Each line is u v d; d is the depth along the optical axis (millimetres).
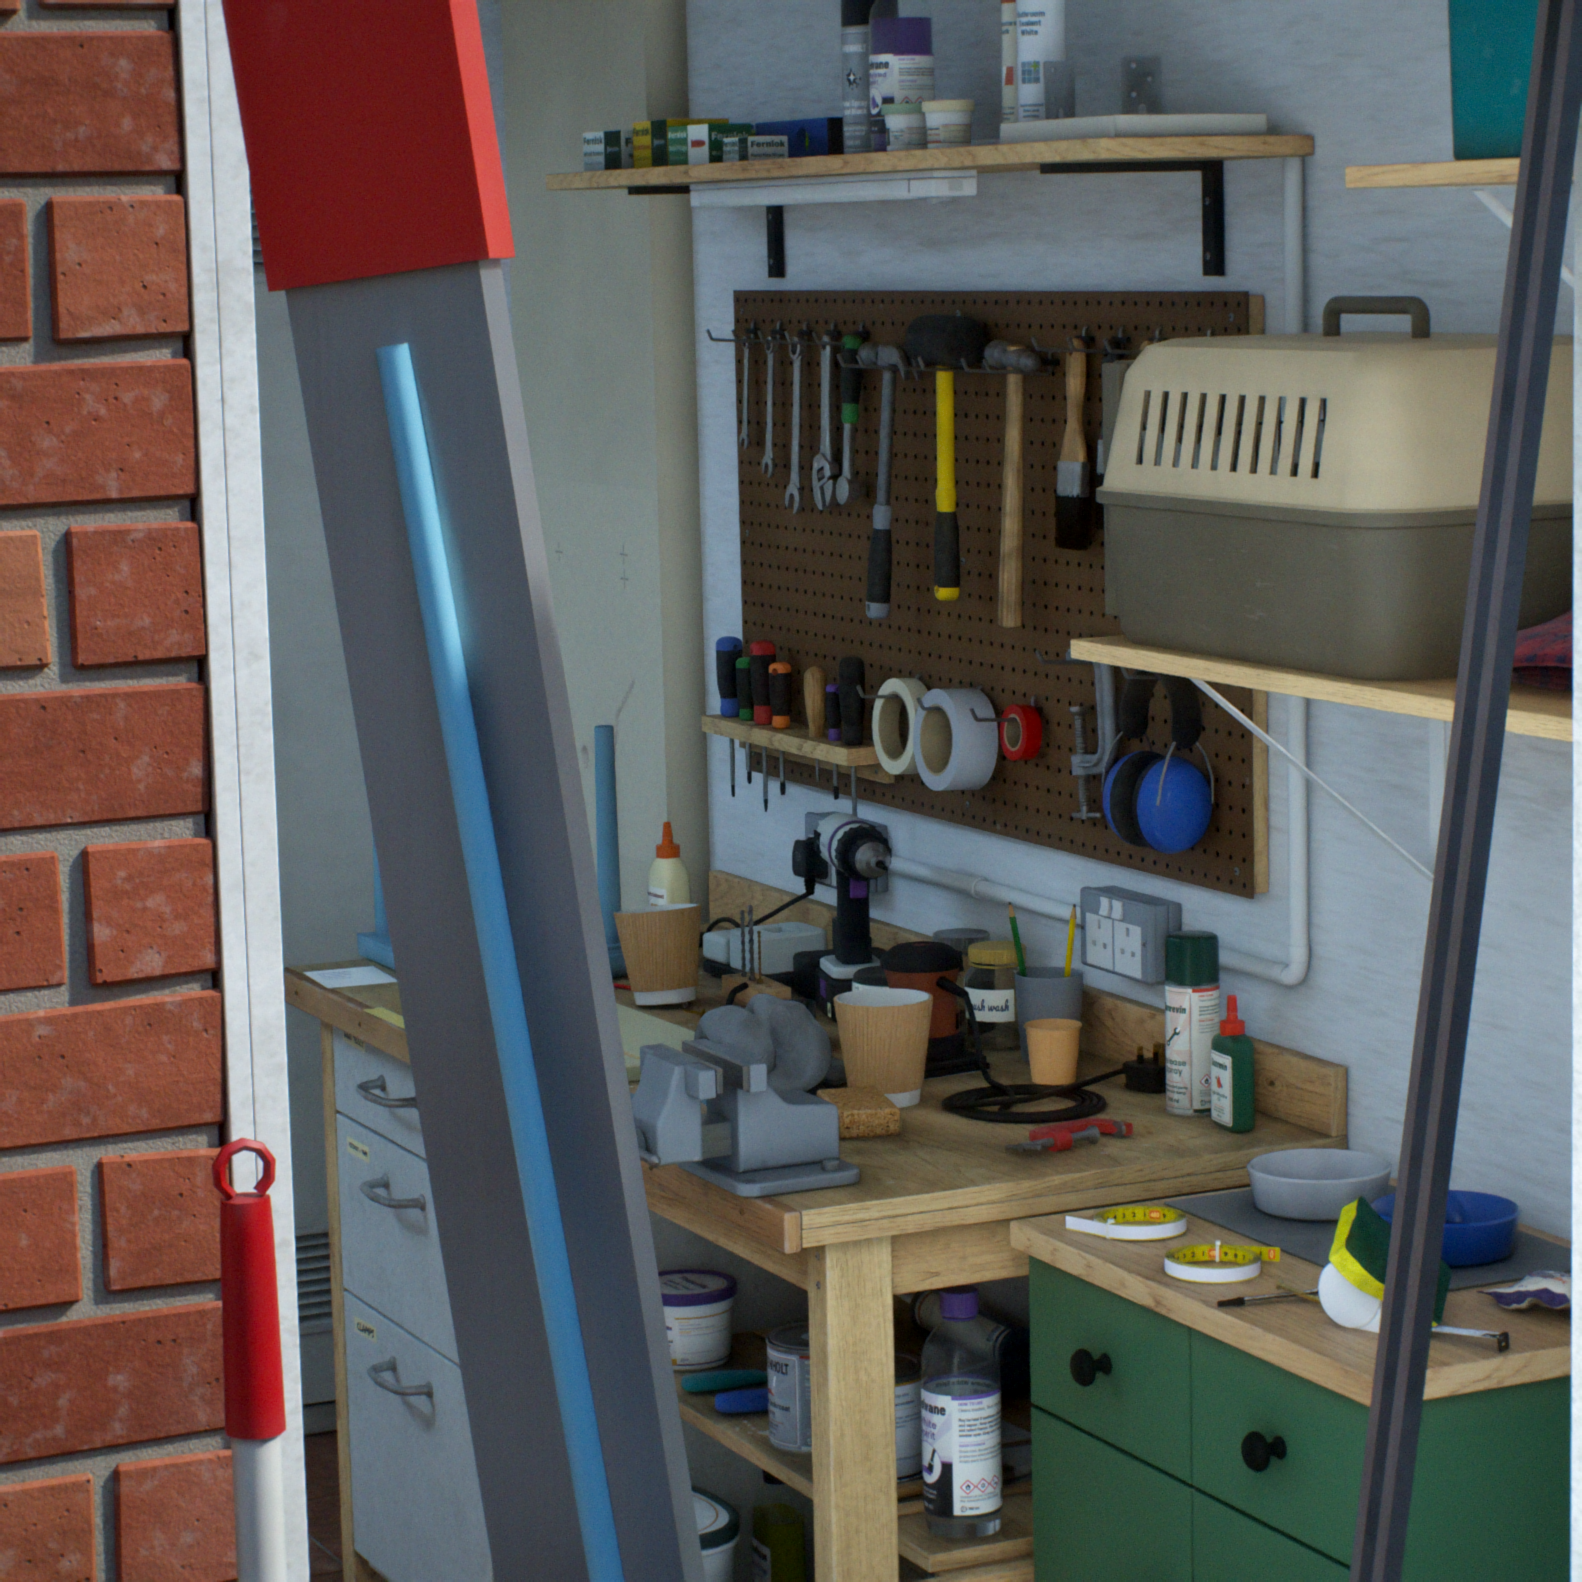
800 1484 4193
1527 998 3706
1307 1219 3718
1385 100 3794
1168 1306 3513
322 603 5934
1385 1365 472
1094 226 4307
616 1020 472
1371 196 3829
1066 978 4356
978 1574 3926
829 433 4834
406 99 443
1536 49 457
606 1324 463
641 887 5431
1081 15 4295
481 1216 462
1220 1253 3599
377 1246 4981
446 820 456
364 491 451
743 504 5114
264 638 1908
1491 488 457
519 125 5603
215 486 1889
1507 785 3707
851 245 4835
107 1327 1916
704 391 5258
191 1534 1946
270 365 5858
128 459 1872
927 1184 3835
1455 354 3315
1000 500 4494
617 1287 462
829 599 4910
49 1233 1898
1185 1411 3525
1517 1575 3324
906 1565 4654
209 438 1885
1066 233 4363
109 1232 1911
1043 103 4098
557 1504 466
